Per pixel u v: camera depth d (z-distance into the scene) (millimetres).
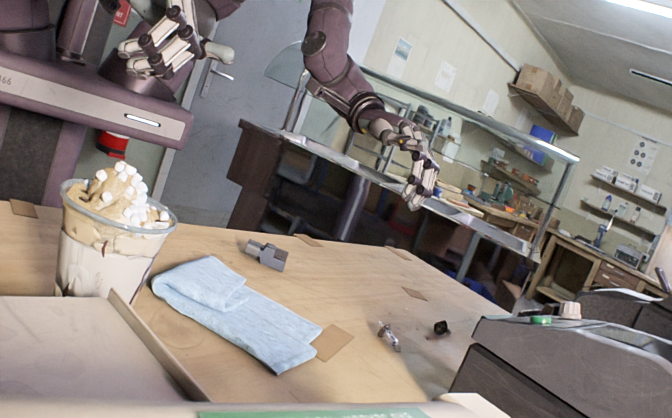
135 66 474
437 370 709
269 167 2468
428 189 757
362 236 2327
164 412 122
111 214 392
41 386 256
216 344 531
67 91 918
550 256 7073
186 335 522
